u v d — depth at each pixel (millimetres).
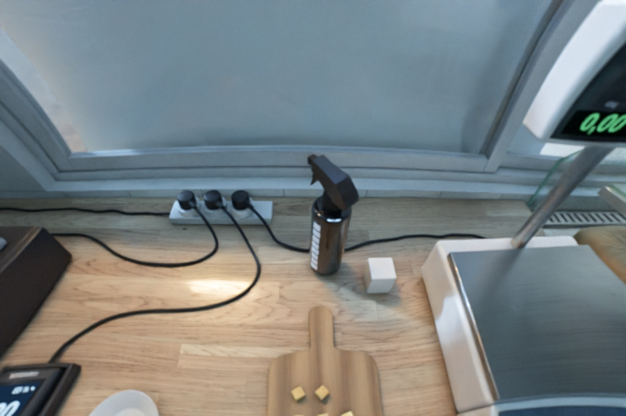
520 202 735
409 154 686
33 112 536
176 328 460
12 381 350
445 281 446
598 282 410
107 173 666
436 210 693
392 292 534
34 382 349
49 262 474
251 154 665
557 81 256
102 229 595
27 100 523
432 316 501
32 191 642
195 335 455
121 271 526
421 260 588
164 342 440
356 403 383
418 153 692
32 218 603
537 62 504
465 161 702
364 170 708
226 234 610
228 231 616
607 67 224
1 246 418
